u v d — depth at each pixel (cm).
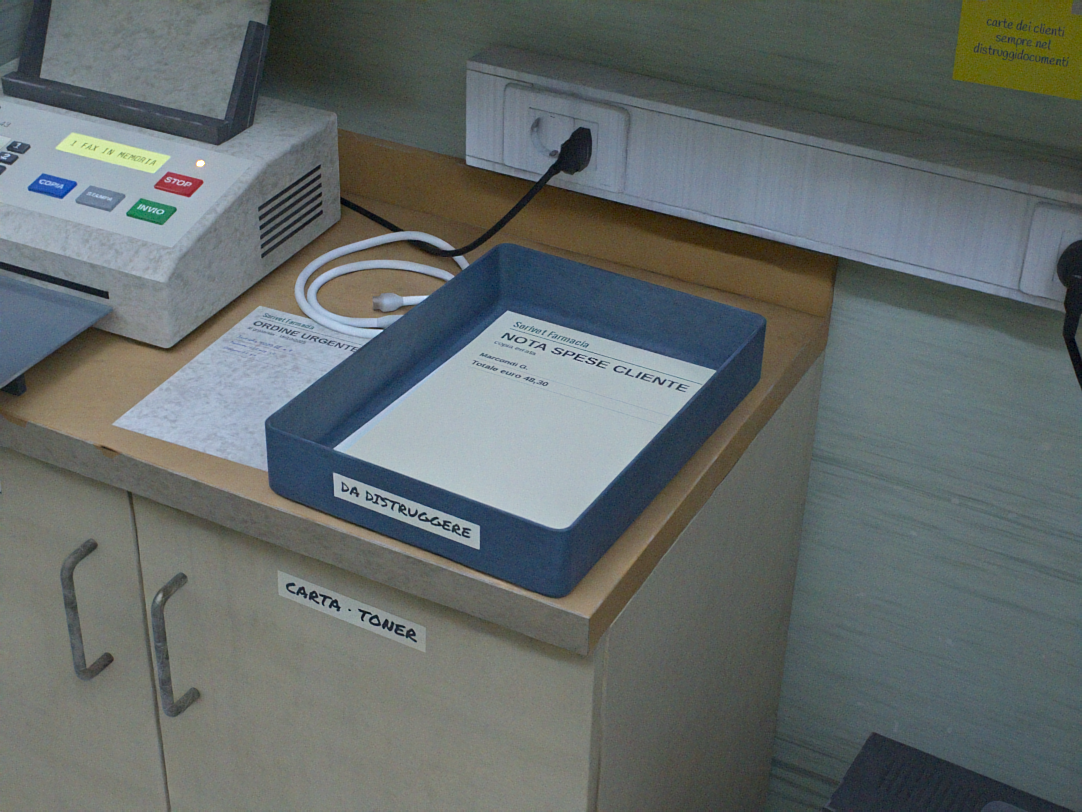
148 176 146.7
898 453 154.8
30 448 134.8
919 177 135.7
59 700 153.0
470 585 118.8
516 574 116.6
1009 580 155.6
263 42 151.5
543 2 150.2
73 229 142.3
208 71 153.4
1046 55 131.5
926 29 135.2
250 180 145.8
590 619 115.2
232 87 150.5
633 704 129.4
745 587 150.1
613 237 156.4
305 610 131.2
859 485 158.4
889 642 165.3
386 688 131.0
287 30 164.8
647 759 137.0
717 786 160.9
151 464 128.9
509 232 161.6
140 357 141.7
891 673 167.0
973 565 156.7
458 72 157.8
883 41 137.3
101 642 145.8
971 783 156.5
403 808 137.0
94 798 157.9
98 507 137.2
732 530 141.2
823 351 152.1
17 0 170.5
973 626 159.8
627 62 149.0
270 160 147.9
